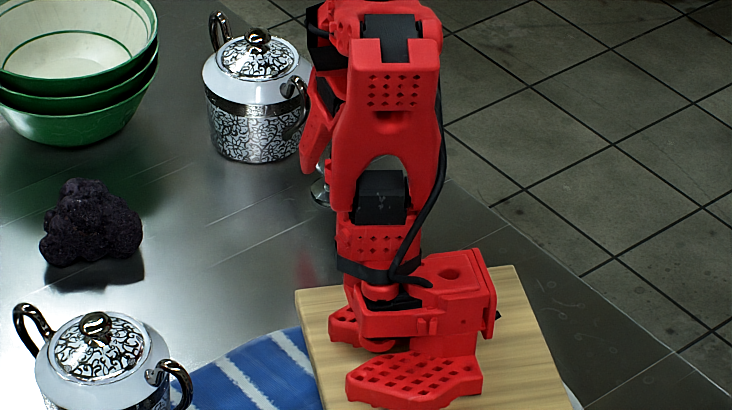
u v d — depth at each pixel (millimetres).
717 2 3017
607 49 2876
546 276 1172
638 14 2970
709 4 3010
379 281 1016
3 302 1128
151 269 1161
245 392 1070
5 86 1215
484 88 2767
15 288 1140
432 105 940
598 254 2448
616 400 1079
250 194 1230
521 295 1131
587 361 1107
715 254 2459
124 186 1232
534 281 1168
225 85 1221
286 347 1103
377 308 1028
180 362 1091
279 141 1248
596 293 1160
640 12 2976
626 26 2937
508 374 1071
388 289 1021
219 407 1059
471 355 1059
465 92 2756
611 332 1130
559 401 1054
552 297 1155
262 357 1095
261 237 1193
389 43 929
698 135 2690
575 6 2981
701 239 2484
